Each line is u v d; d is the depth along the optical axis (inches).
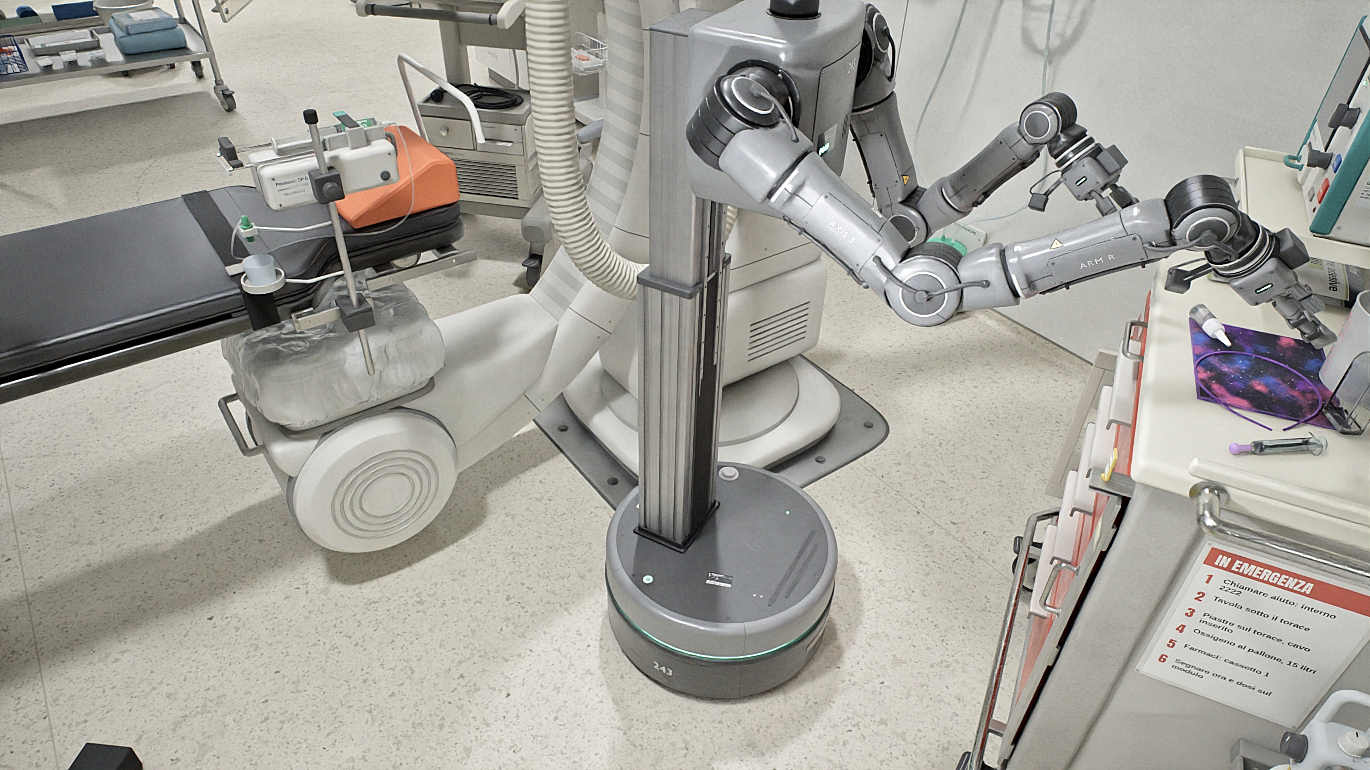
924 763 72.00
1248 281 39.13
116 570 85.58
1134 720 54.15
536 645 80.05
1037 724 57.60
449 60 126.54
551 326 87.98
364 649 79.21
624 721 74.26
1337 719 47.62
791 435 98.97
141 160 161.11
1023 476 99.84
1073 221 109.31
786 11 48.57
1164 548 46.09
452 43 124.96
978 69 112.79
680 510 73.40
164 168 158.65
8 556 86.59
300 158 59.09
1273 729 49.87
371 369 68.34
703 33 47.10
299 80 197.32
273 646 79.20
